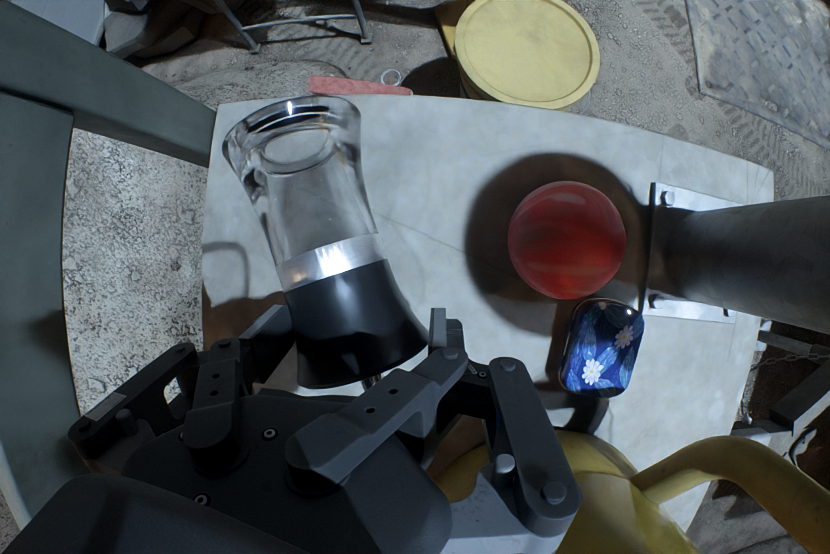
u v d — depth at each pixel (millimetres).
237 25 816
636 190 179
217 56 981
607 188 181
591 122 176
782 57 761
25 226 86
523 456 68
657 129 893
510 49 578
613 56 873
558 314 193
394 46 934
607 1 841
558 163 182
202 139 190
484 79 592
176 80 1003
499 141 183
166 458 64
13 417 80
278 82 813
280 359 146
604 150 178
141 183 555
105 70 104
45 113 83
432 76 939
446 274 196
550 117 178
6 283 80
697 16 797
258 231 202
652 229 178
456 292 197
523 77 585
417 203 192
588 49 561
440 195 190
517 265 158
